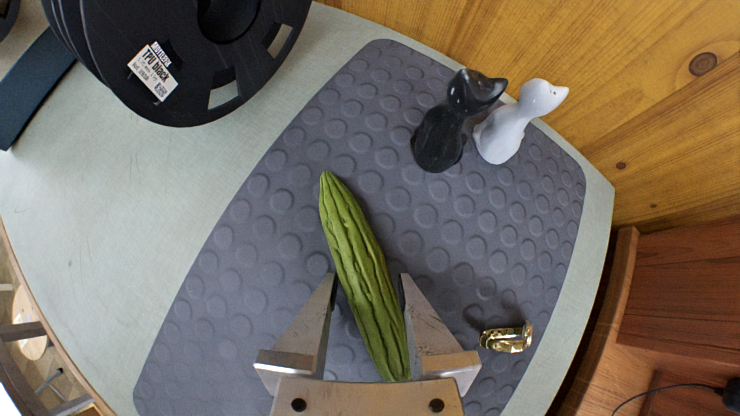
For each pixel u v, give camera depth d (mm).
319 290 164
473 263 218
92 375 138
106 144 207
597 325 256
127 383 147
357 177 227
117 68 81
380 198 224
